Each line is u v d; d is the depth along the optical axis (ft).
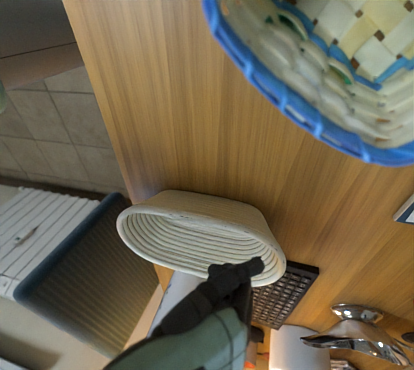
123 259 2.265
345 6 0.606
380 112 0.586
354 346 1.464
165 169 1.190
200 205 1.068
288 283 1.472
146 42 0.813
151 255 1.339
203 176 1.149
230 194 1.177
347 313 1.502
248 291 0.661
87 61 0.922
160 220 1.403
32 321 3.399
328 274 1.381
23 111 4.547
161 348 0.475
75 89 3.867
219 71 0.808
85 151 4.799
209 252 1.336
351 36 0.636
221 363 0.518
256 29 0.507
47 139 4.889
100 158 4.810
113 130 1.118
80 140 4.629
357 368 2.208
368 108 0.583
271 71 0.490
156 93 0.929
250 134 0.931
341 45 0.647
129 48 0.843
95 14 0.800
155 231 1.376
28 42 1.441
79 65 2.010
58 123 4.492
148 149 1.134
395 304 1.390
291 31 0.579
